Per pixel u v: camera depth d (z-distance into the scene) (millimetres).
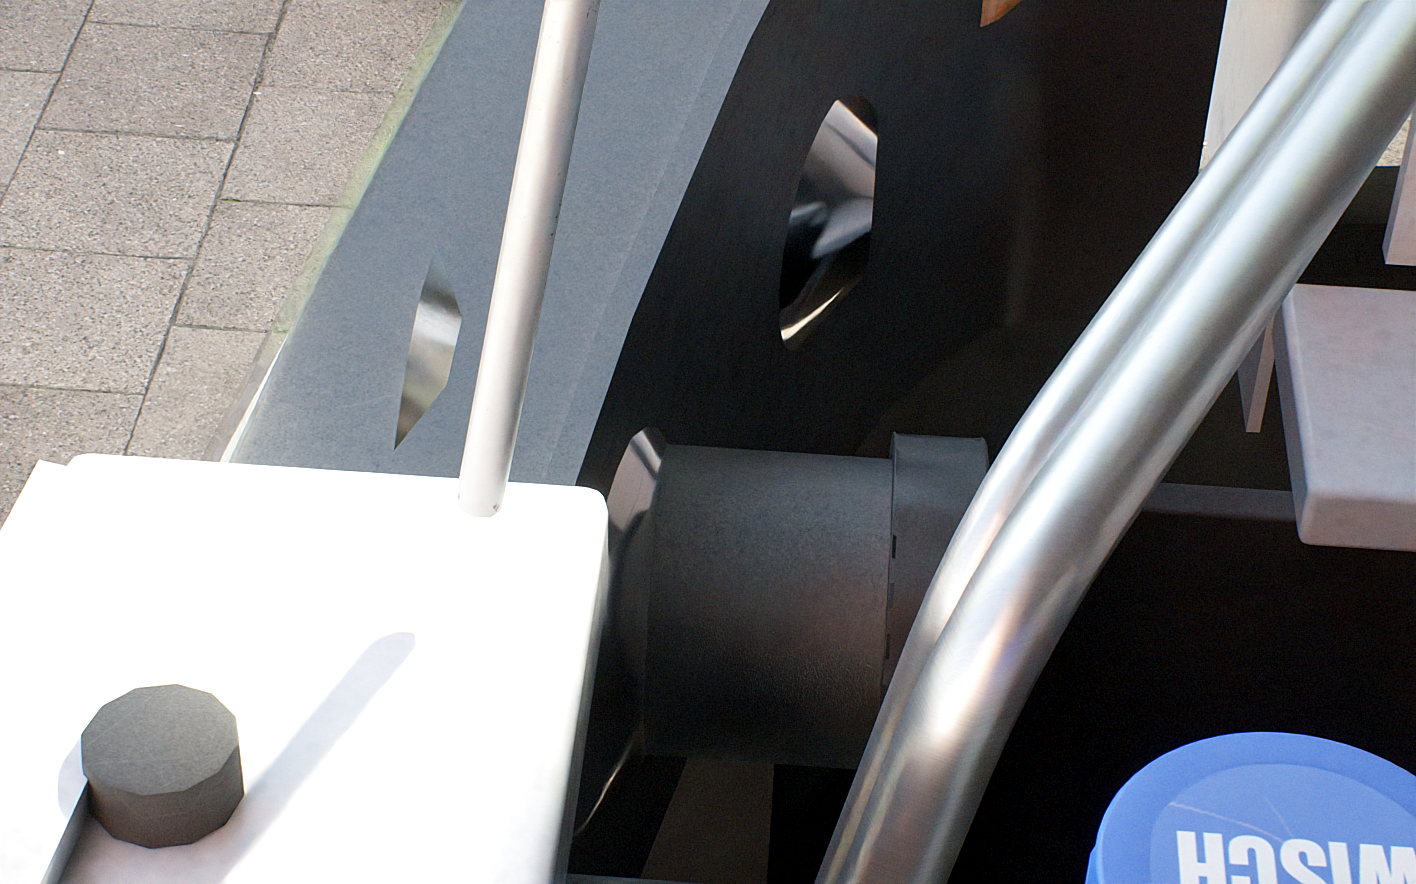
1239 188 521
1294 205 507
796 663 585
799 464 605
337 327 571
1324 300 777
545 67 419
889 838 470
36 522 461
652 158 604
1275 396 1039
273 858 424
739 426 702
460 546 478
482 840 427
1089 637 770
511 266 439
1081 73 817
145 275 2139
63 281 2130
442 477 543
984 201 831
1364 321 770
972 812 469
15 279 2131
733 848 1150
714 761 1109
